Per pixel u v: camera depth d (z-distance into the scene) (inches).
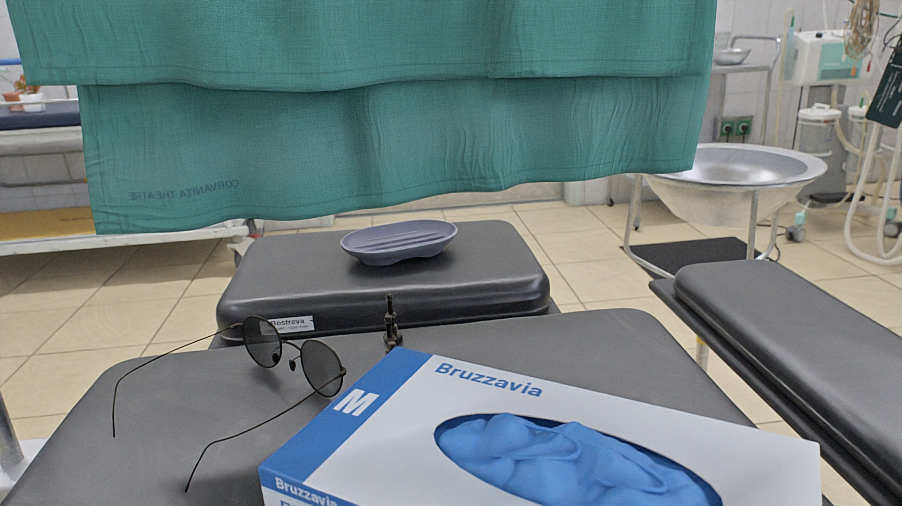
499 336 21.11
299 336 24.99
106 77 15.35
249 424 17.07
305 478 11.26
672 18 16.58
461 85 17.42
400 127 17.78
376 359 20.09
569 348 20.19
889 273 103.14
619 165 19.11
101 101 16.51
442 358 14.94
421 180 18.49
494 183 18.33
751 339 21.20
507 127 18.06
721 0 133.24
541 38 16.08
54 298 110.10
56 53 14.99
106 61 15.23
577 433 11.64
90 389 19.41
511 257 27.91
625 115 18.56
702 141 143.91
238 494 14.59
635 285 103.49
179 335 94.58
